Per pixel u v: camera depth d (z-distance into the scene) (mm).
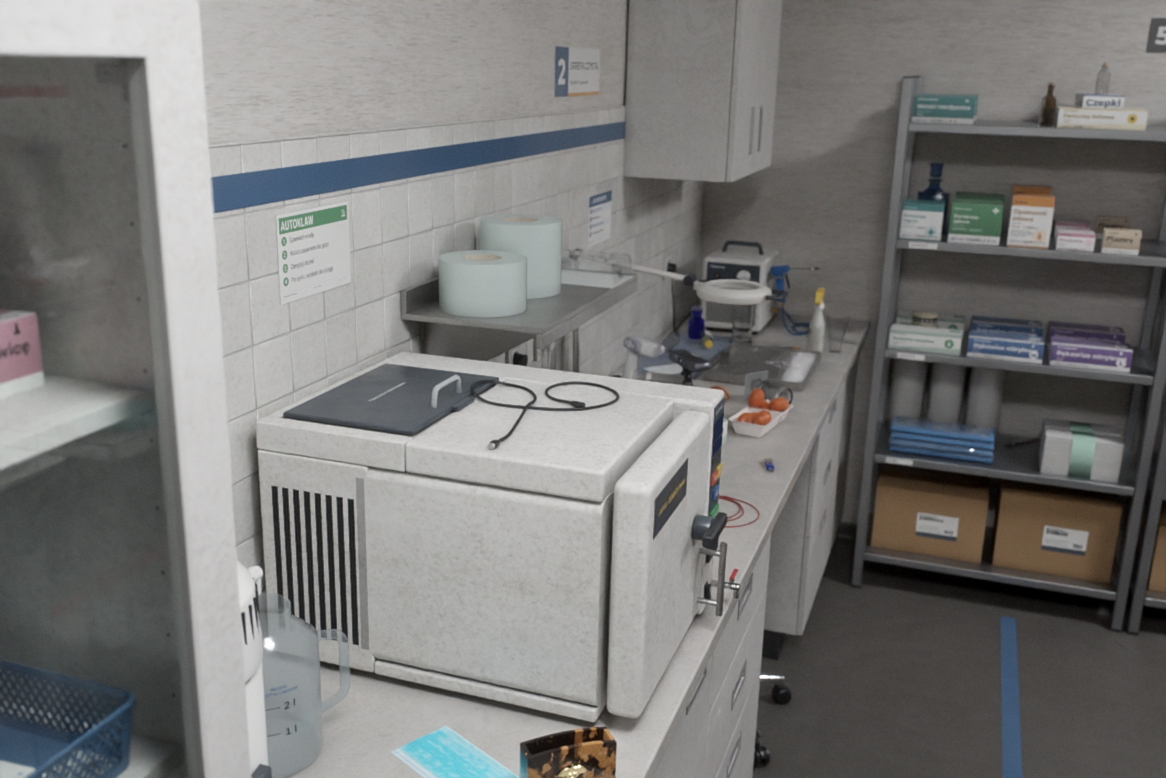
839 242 4227
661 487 1542
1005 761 3086
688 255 4225
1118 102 3567
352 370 1977
